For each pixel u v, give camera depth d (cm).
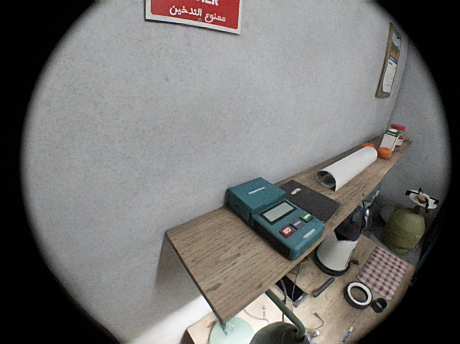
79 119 21.0
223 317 23.2
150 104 25.8
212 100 31.7
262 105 39.5
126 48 21.1
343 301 69.8
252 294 26.3
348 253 76.2
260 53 33.8
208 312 64.7
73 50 17.6
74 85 19.2
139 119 25.7
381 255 89.6
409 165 120.2
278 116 44.3
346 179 56.5
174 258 41.5
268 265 30.9
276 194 41.6
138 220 31.9
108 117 23.0
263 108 40.1
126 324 40.2
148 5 20.0
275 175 54.0
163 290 43.6
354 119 76.8
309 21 38.1
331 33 44.5
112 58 20.6
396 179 129.1
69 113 20.0
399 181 127.7
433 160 106.5
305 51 41.1
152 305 43.4
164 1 20.9
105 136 23.7
